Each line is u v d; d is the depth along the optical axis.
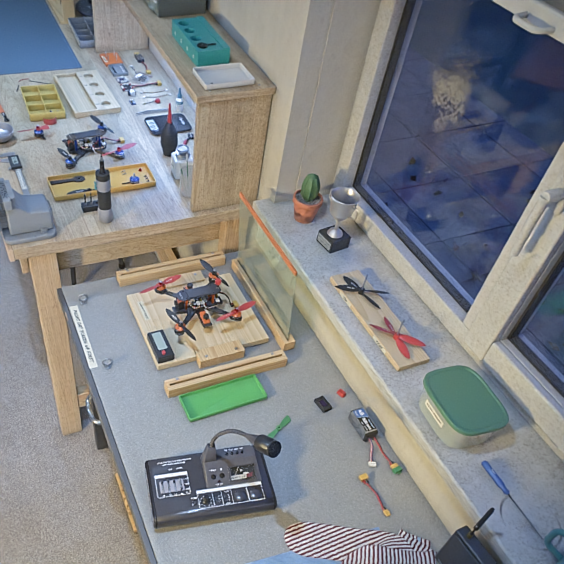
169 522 1.245
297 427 1.460
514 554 1.090
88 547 2.009
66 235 1.634
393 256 1.561
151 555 1.231
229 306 1.680
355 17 1.401
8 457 2.199
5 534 2.017
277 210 1.693
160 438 1.410
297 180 1.685
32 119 1.976
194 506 1.263
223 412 1.471
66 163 1.821
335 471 1.390
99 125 1.959
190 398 1.486
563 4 0.802
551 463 1.221
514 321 1.255
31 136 1.926
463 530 1.142
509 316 1.232
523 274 1.172
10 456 2.202
